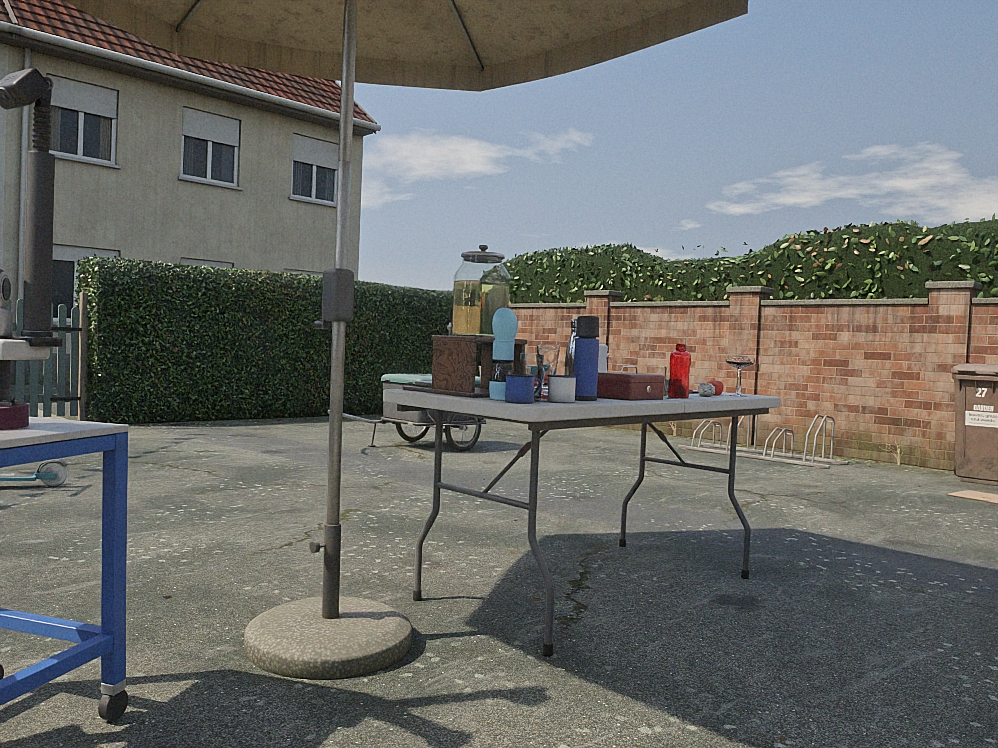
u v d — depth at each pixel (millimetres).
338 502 2192
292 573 2882
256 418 8270
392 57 3232
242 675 1988
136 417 7341
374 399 9294
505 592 2769
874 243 7316
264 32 3050
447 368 2384
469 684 1998
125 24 2756
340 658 1993
